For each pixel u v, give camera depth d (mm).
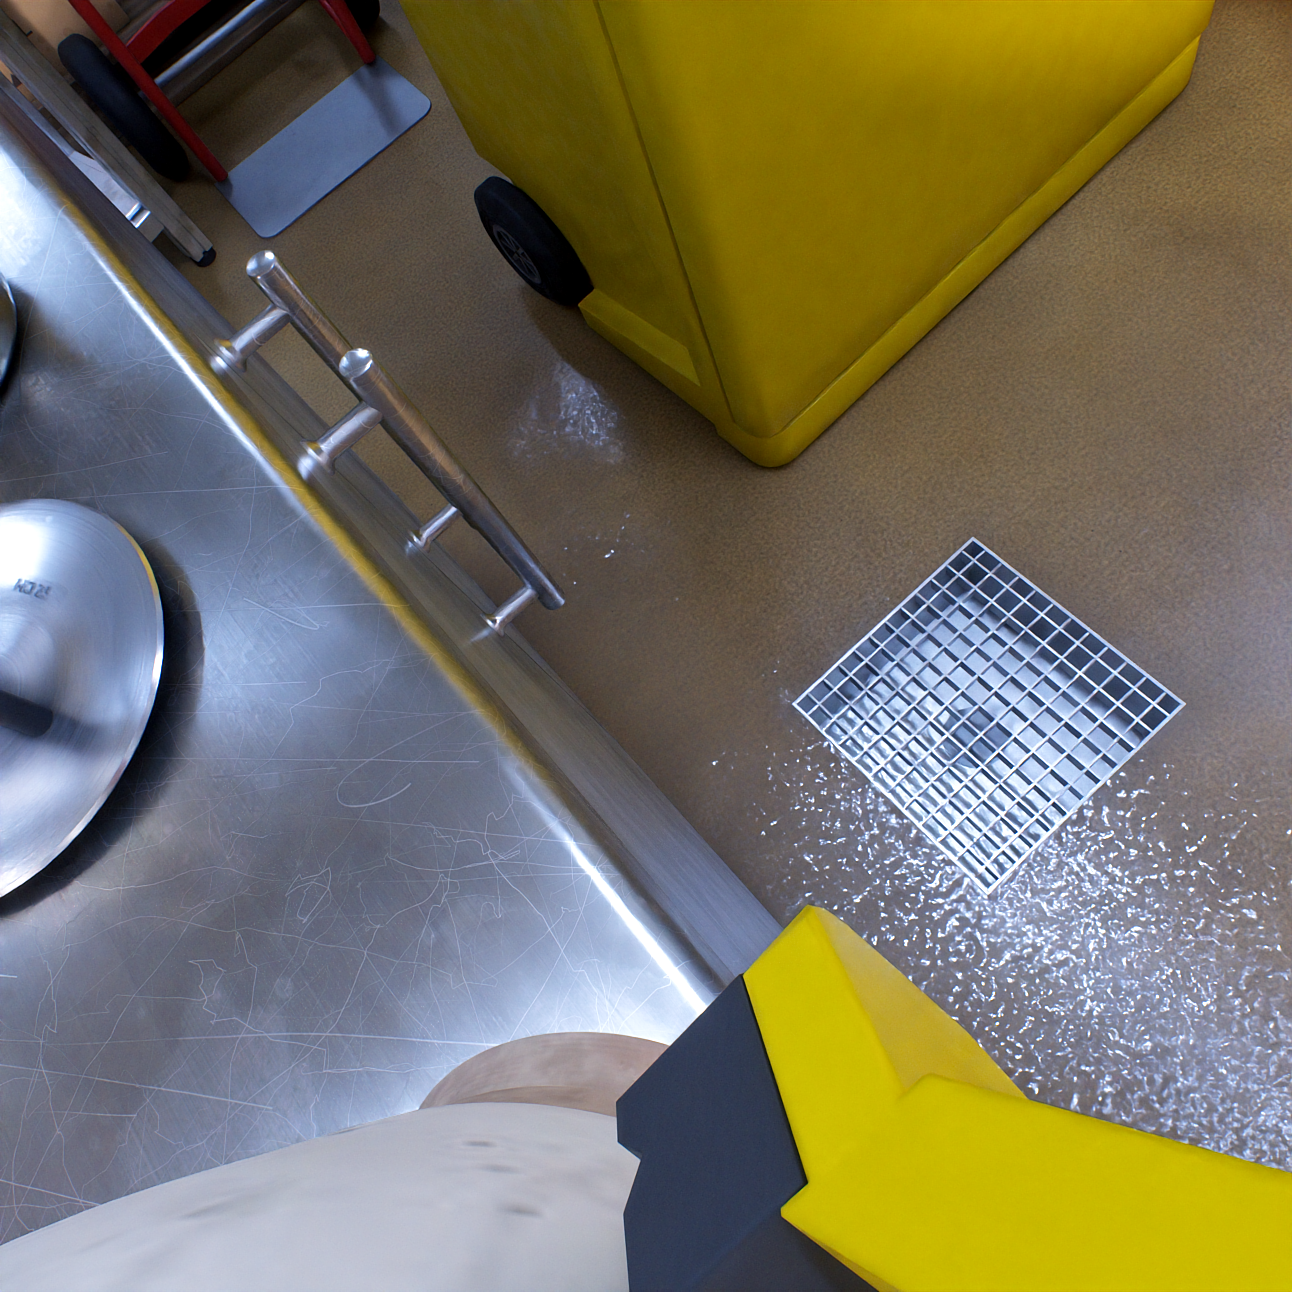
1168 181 1329
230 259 1732
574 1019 241
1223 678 1087
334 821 277
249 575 315
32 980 282
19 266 401
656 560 1311
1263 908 999
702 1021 51
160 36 1603
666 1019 236
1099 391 1244
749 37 801
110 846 292
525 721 356
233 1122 253
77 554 323
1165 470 1187
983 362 1299
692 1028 51
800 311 1095
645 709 1239
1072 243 1331
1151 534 1163
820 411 1266
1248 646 1092
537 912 253
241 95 1893
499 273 1565
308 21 1926
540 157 1189
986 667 1156
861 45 892
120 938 280
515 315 1525
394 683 288
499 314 1534
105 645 307
